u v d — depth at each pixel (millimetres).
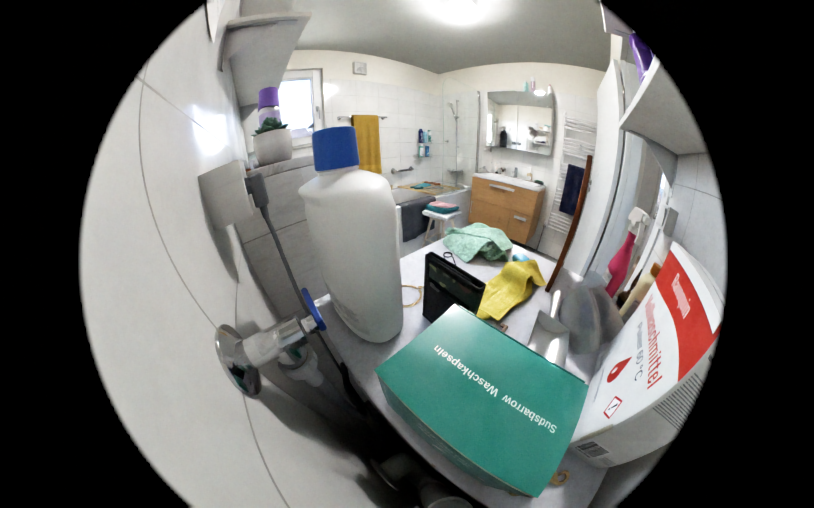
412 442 155
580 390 91
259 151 251
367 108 1710
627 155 467
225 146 236
